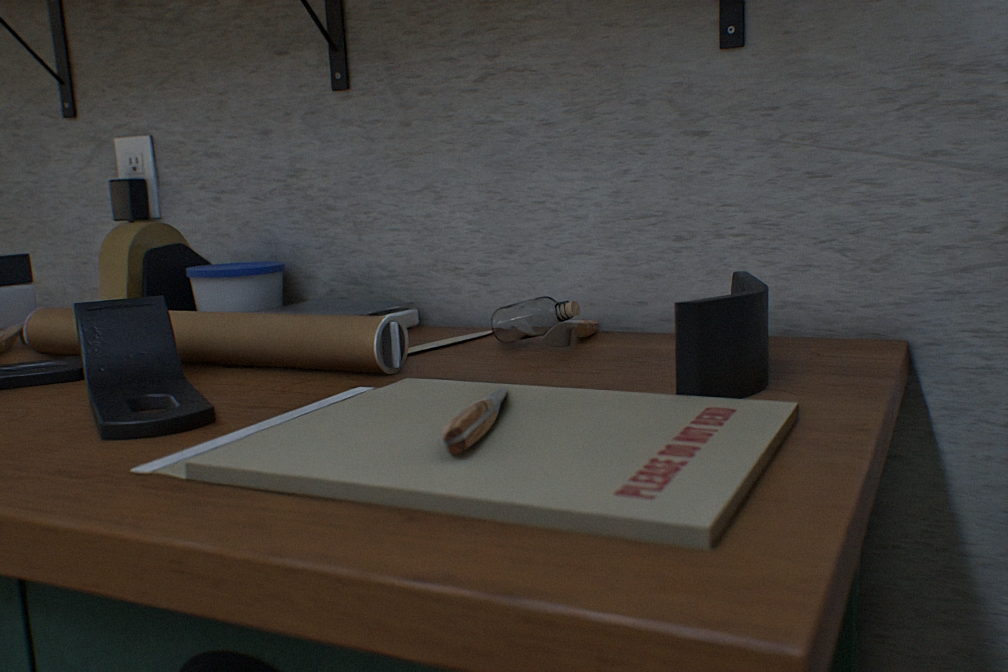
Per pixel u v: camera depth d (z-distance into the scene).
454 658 0.385
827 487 0.483
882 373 0.748
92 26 1.291
